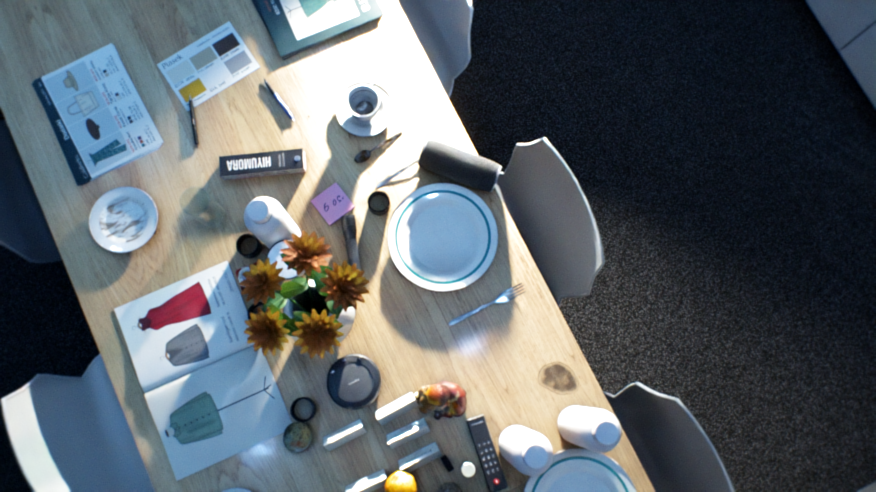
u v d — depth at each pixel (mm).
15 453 1566
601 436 1359
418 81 1793
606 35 2615
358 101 1762
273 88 1790
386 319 1680
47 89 1786
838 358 2394
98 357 1922
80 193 1739
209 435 1628
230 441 1625
